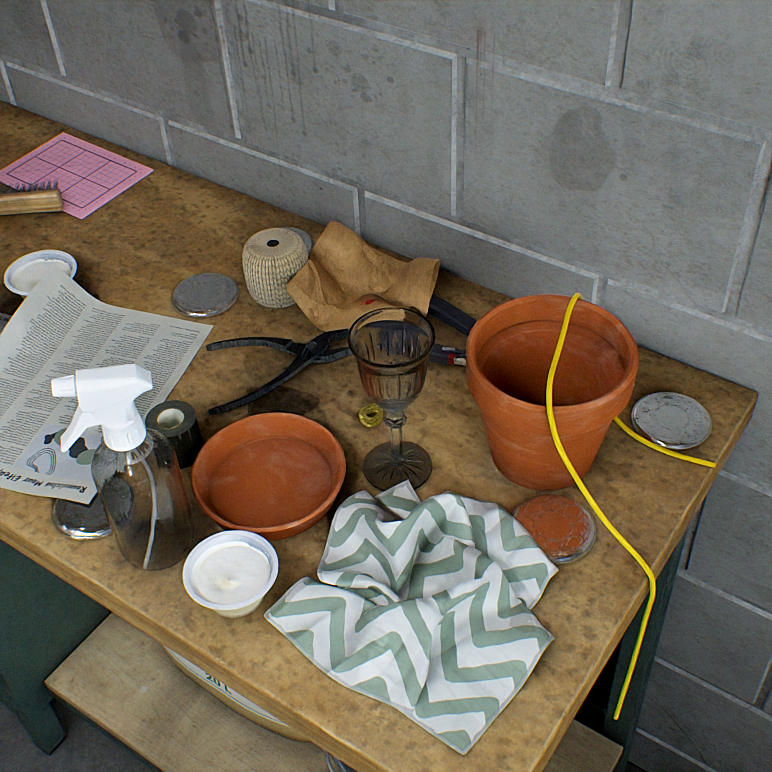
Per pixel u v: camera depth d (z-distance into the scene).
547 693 0.867
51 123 1.547
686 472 1.027
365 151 1.226
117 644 1.724
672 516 0.990
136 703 1.647
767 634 1.334
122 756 1.777
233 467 1.046
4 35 1.504
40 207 1.370
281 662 0.898
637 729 1.660
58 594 1.633
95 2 1.343
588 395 1.031
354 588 0.945
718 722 1.516
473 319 1.173
